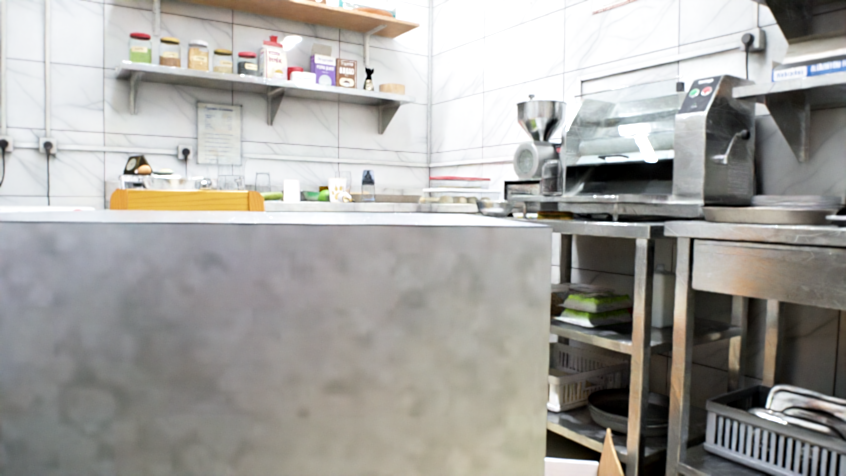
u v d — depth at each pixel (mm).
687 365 1574
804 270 1303
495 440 453
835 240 1223
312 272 436
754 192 1976
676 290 1581
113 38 2689
